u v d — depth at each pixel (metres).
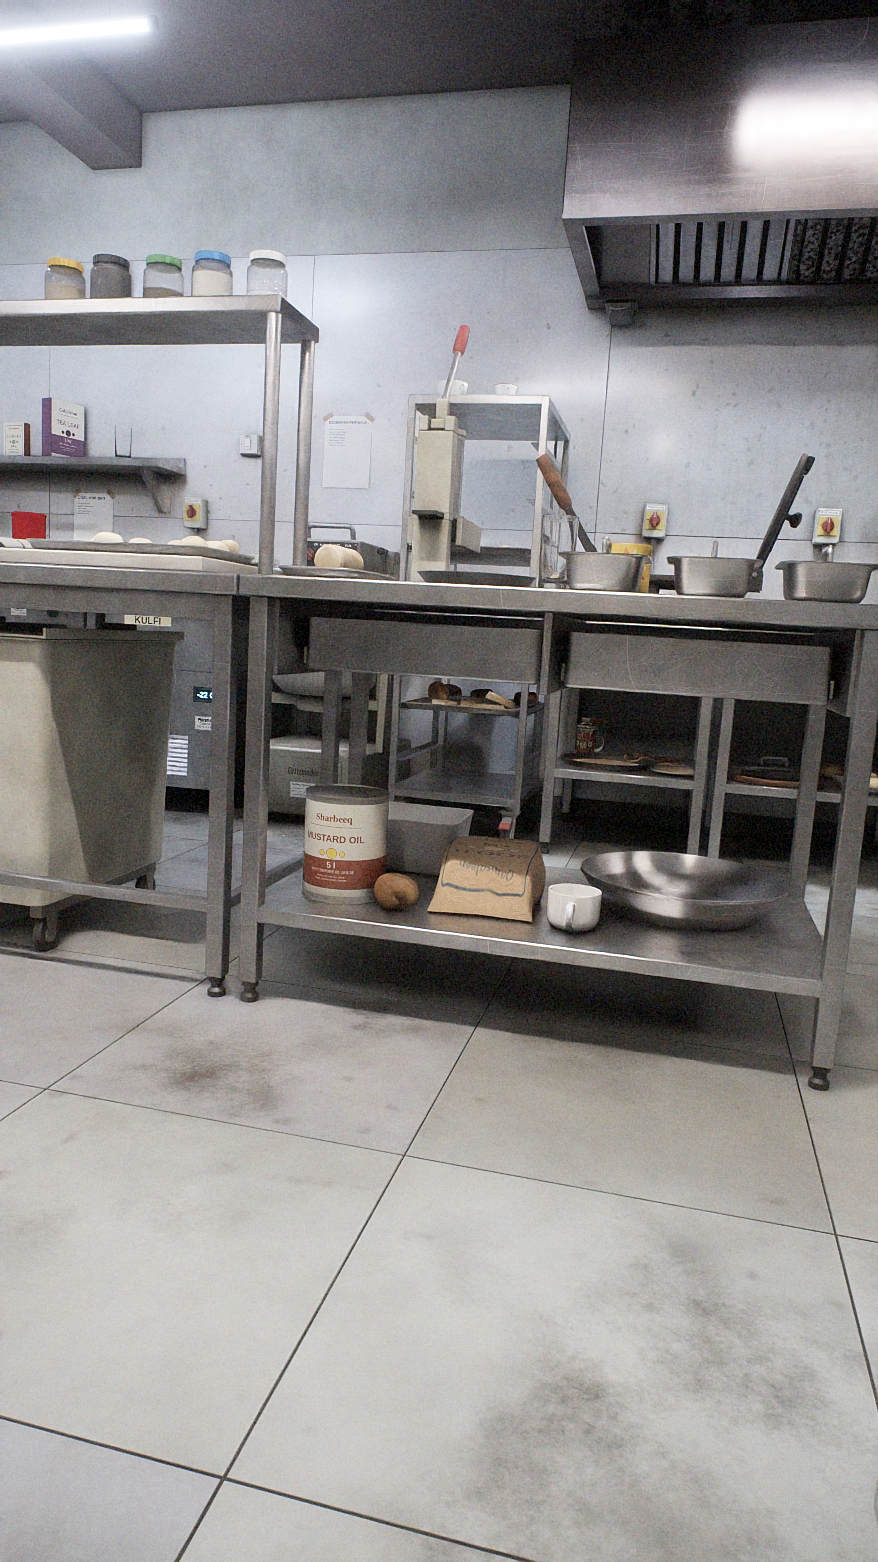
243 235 4.303
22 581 2.015
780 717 4.038
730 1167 1.502
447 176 4.070
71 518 4.675
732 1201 1.410
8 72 3.653
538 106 3.952
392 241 4.157
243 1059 1.772
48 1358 1.037
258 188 4.261
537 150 3.975
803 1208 1.403
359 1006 2.053
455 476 2.220
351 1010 2.029
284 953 2.353
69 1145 1.453
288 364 4.331
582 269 3.617
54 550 2.023
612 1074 1.802
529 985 2.236
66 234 4.496
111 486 4.605
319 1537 0.852
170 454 4.515
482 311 4.107
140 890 2.078
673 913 1.992
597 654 1.924
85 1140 1.469
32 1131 1.485
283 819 3.953
